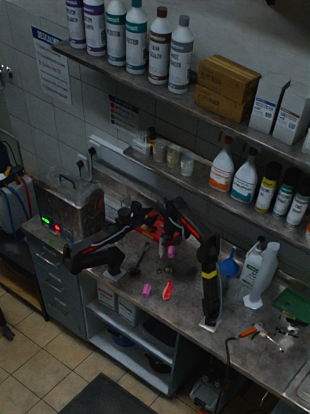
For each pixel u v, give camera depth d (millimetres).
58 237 2286
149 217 1963
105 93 2102
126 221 1910
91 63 1780
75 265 1891
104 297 2518
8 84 2492
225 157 1778
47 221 2226
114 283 2139
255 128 1592
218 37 1606
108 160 2357
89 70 2068
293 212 1745
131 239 2318
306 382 1913
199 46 1672
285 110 1484
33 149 2762
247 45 1563
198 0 1563
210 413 2786
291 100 1449
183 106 1647
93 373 2886
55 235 2293
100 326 2896
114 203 2443
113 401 2781
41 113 2485
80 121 2334
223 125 1596
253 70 1608
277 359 1961
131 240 2313
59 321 2931
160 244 2024
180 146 2022
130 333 2498
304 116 1481
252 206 1865
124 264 2214
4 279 3139
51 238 2279
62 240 2276
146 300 2094
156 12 1686
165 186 2226
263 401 2862
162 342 2330
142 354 2842
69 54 1814
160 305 2084
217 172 1839
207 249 1706
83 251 1883
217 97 1587
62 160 2655
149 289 2111
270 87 1462
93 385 2832
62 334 3039
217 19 1566
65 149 2568
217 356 1974
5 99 2599
